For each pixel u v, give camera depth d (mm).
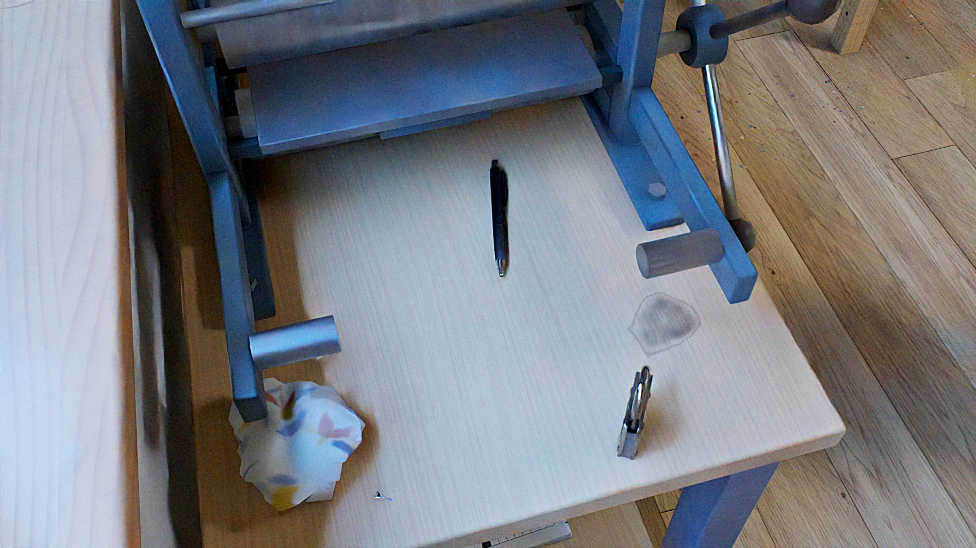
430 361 745
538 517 668
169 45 646
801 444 698
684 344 750
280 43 719
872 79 2012
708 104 893
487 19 762
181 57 656
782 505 1413
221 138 730
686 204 741
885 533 1382
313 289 792
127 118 845
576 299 780
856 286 1667
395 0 721
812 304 1644
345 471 686
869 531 1386
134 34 981
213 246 823
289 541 654
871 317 1625
